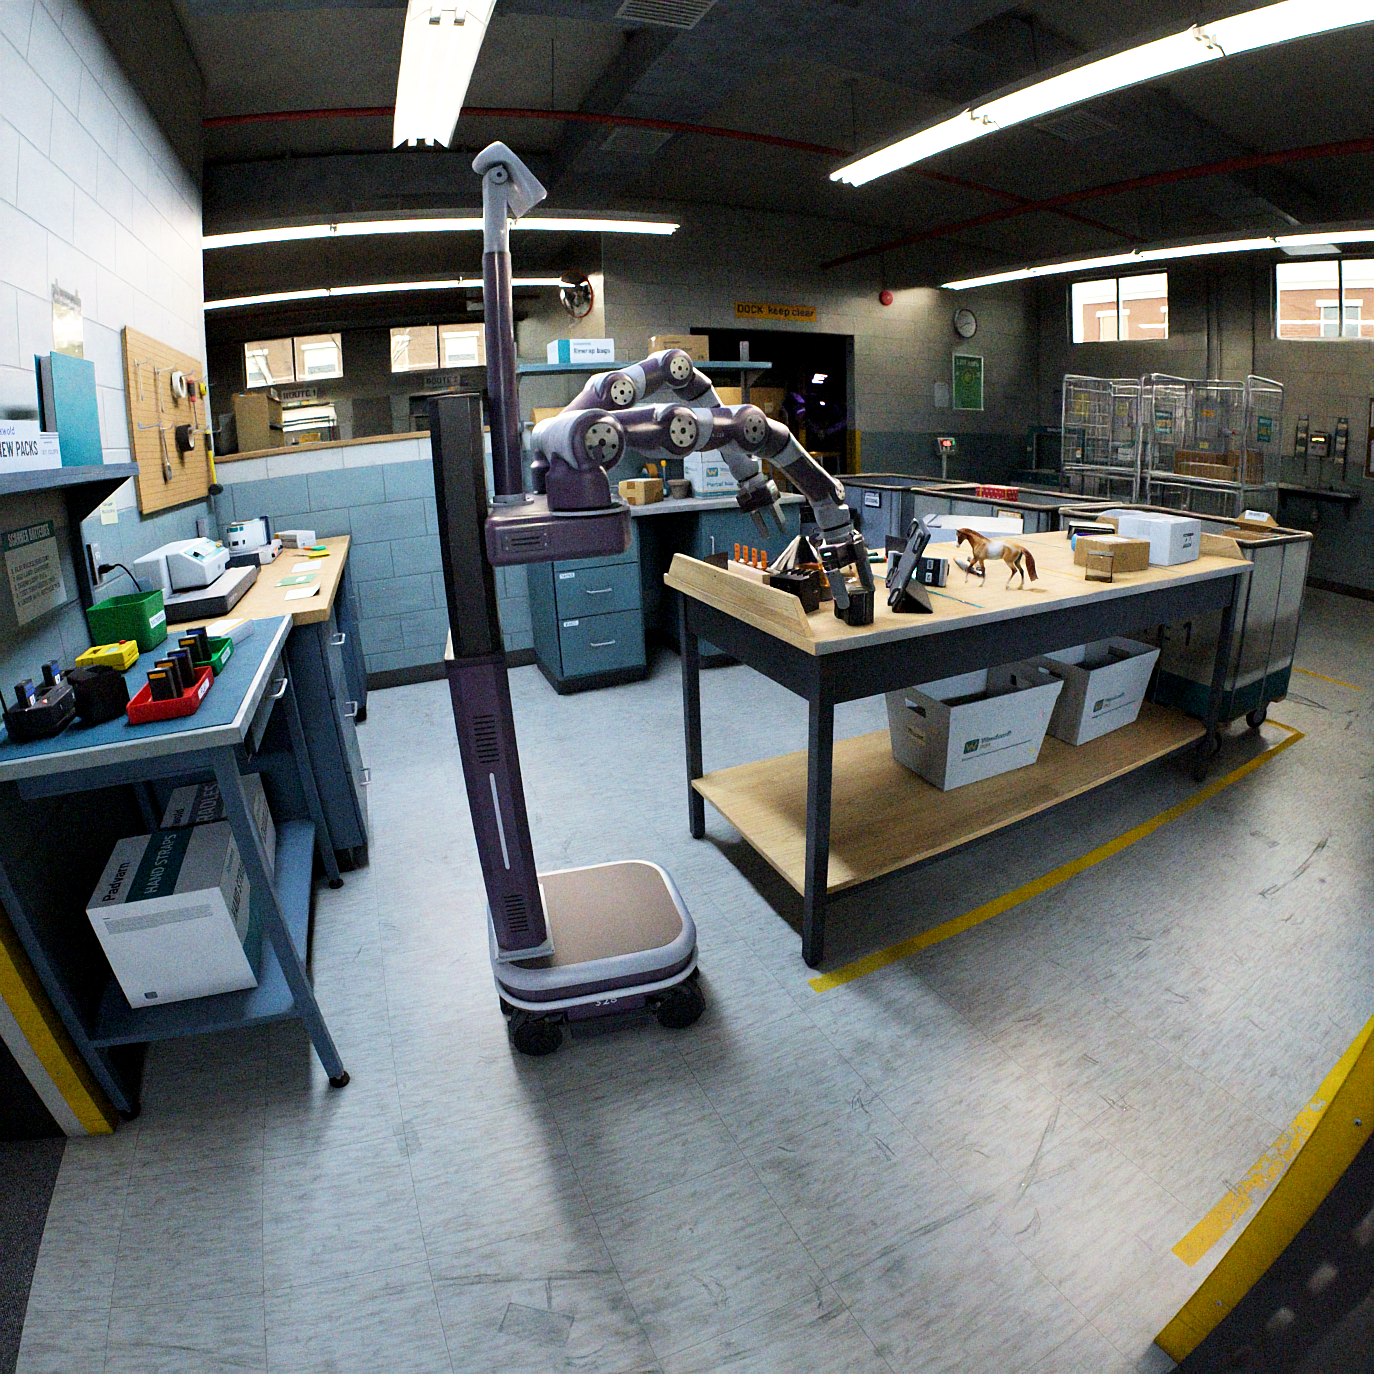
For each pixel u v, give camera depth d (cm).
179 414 254.9
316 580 231.0
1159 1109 115.4
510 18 268.2
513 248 595.7
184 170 247.9
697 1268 96.1
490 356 120.8
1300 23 148.9
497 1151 119.1
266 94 292.5
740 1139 123.0
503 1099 132.0
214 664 131.5
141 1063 126.4
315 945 176.5
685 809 252.1
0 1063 93.2
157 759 115.6
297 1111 122.5
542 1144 121.4
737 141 453.0
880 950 176.1
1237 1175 95.9
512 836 135.2
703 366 376.5
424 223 422.5
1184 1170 100.4
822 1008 157.6
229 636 152.3
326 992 159.2
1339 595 522.3
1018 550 176.8
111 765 111.6
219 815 159.0
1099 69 215.1
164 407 233.8
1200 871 190.9
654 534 420.0
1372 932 148.3
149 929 115.2
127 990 114.7
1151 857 201.8
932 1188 108.2
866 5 221.9
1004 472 829.0
